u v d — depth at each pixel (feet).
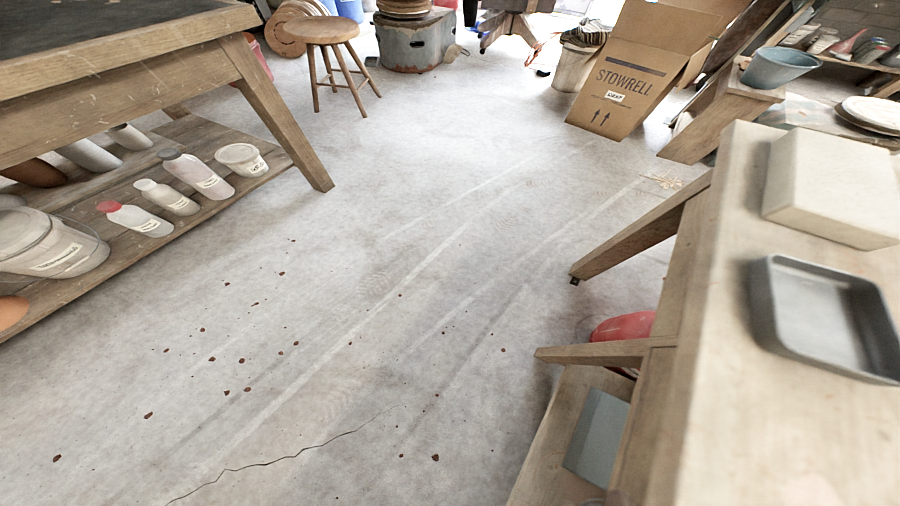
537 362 2.905
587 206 4.248
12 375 2.642
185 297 3.155
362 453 2.411
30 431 2.405
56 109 1.717
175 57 2.019
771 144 1.458
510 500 1.926
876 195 1.080
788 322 0.868
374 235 3.767
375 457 2.399
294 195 4.131
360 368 2.802
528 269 3.556
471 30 8.157
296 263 3.468
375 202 4.116
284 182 4.279
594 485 1.979
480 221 3.987
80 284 2.562
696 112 5.186
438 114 5.560
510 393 2.727
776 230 1.107
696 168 4.897
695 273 1.054
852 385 0.779
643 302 3.354
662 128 5.601
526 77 6.651
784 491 0.639
